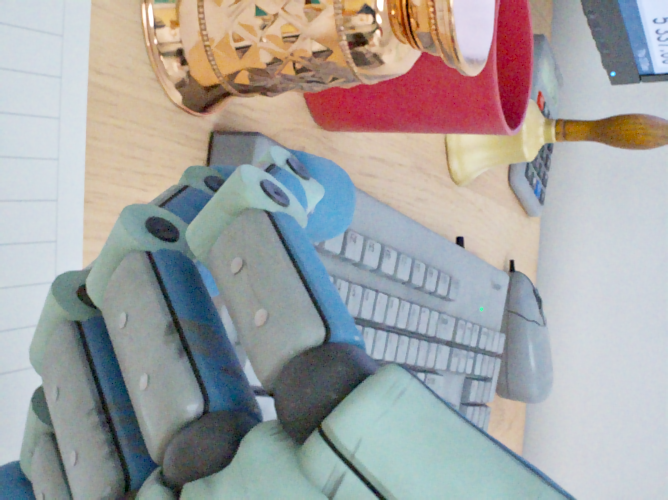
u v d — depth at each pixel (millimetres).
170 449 122
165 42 388
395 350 587
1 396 322
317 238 164
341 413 110
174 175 412
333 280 494
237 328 126
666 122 710
